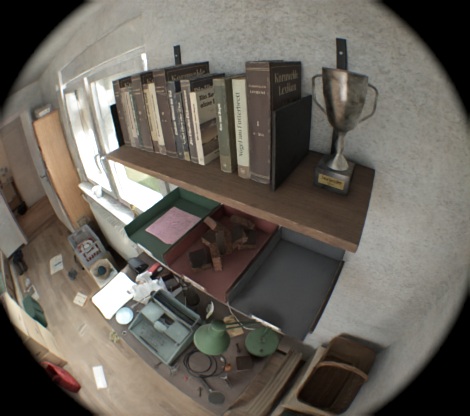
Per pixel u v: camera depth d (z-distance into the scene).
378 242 0.615
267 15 0.437
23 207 3.267
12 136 2.678
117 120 0.689
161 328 1.018
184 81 0.451
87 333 1.653
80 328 1.682
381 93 0.402
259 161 0.457
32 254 2.470
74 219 2.361
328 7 0.339
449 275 0.463
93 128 1.389
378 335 0.817
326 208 0.405
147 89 0.531
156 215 0.991
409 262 0.565
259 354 0.949
